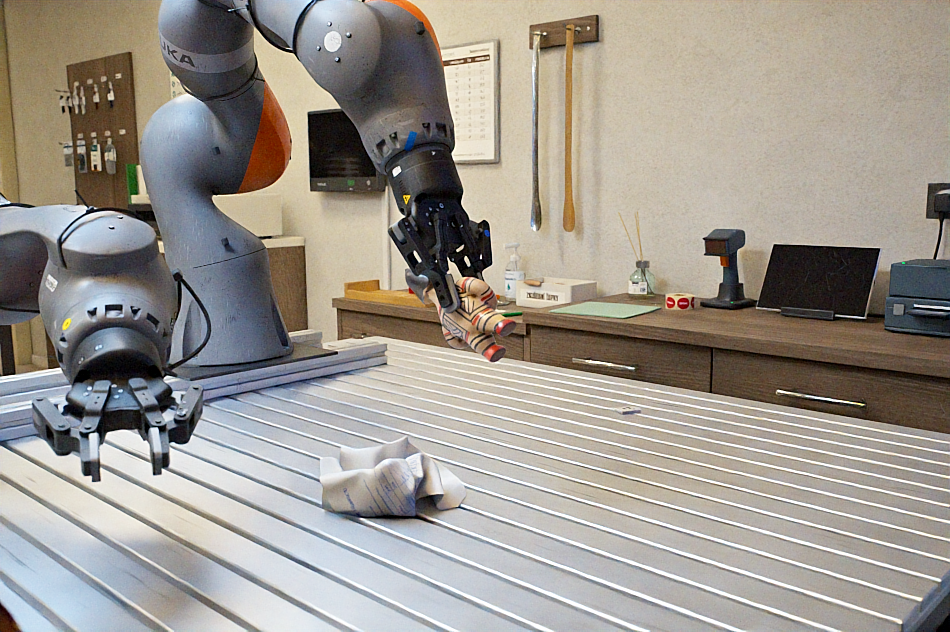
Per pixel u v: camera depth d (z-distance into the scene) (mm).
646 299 2321
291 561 796
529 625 682
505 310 2483
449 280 917
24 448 1147
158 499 956
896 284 1779
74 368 757
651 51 2368
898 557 794
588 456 1094
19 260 921
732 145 2244
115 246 841
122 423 722
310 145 3308
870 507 916
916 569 769
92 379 748
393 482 882
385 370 1608
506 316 2370
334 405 1357
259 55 3568
